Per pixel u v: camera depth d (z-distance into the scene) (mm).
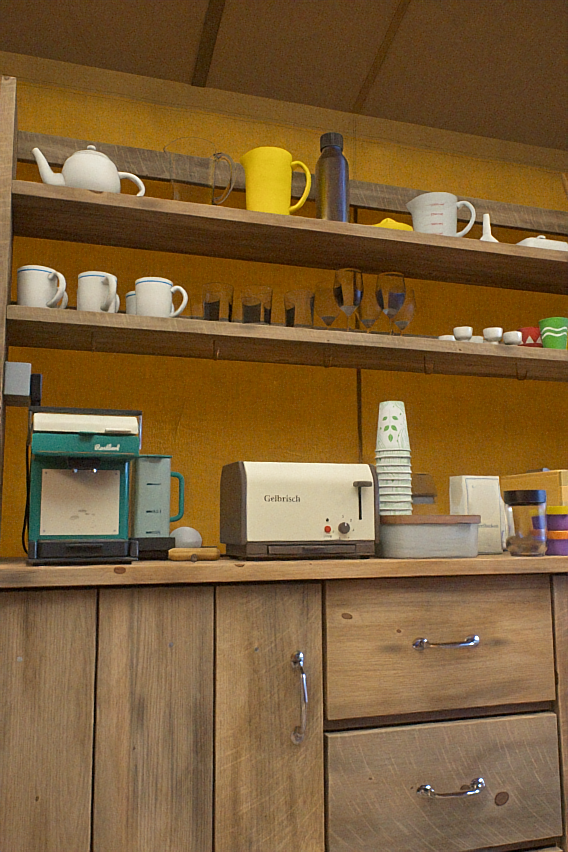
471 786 1420
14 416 1747
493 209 2155
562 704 1506
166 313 1630
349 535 1447
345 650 1379
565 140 2329
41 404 1776
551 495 1803
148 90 1964
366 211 2119
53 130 1871
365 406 2042
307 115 2098
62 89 1892
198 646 1298
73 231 1724
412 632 1425
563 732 1499
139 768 1243
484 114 2201
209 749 1282
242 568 1310
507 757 1453
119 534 1424
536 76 2102
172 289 1645
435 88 2100
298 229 1719
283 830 1303
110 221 1669
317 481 1441
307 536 1421
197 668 1293
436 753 1409
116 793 1227
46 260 1823
